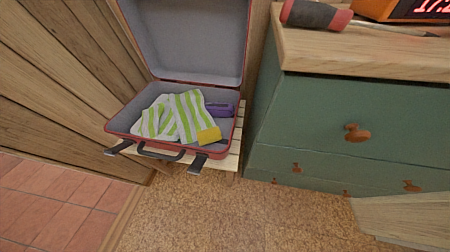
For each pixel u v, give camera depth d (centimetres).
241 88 64.3
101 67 44.3
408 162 28.7
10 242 62.0
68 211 69.8
